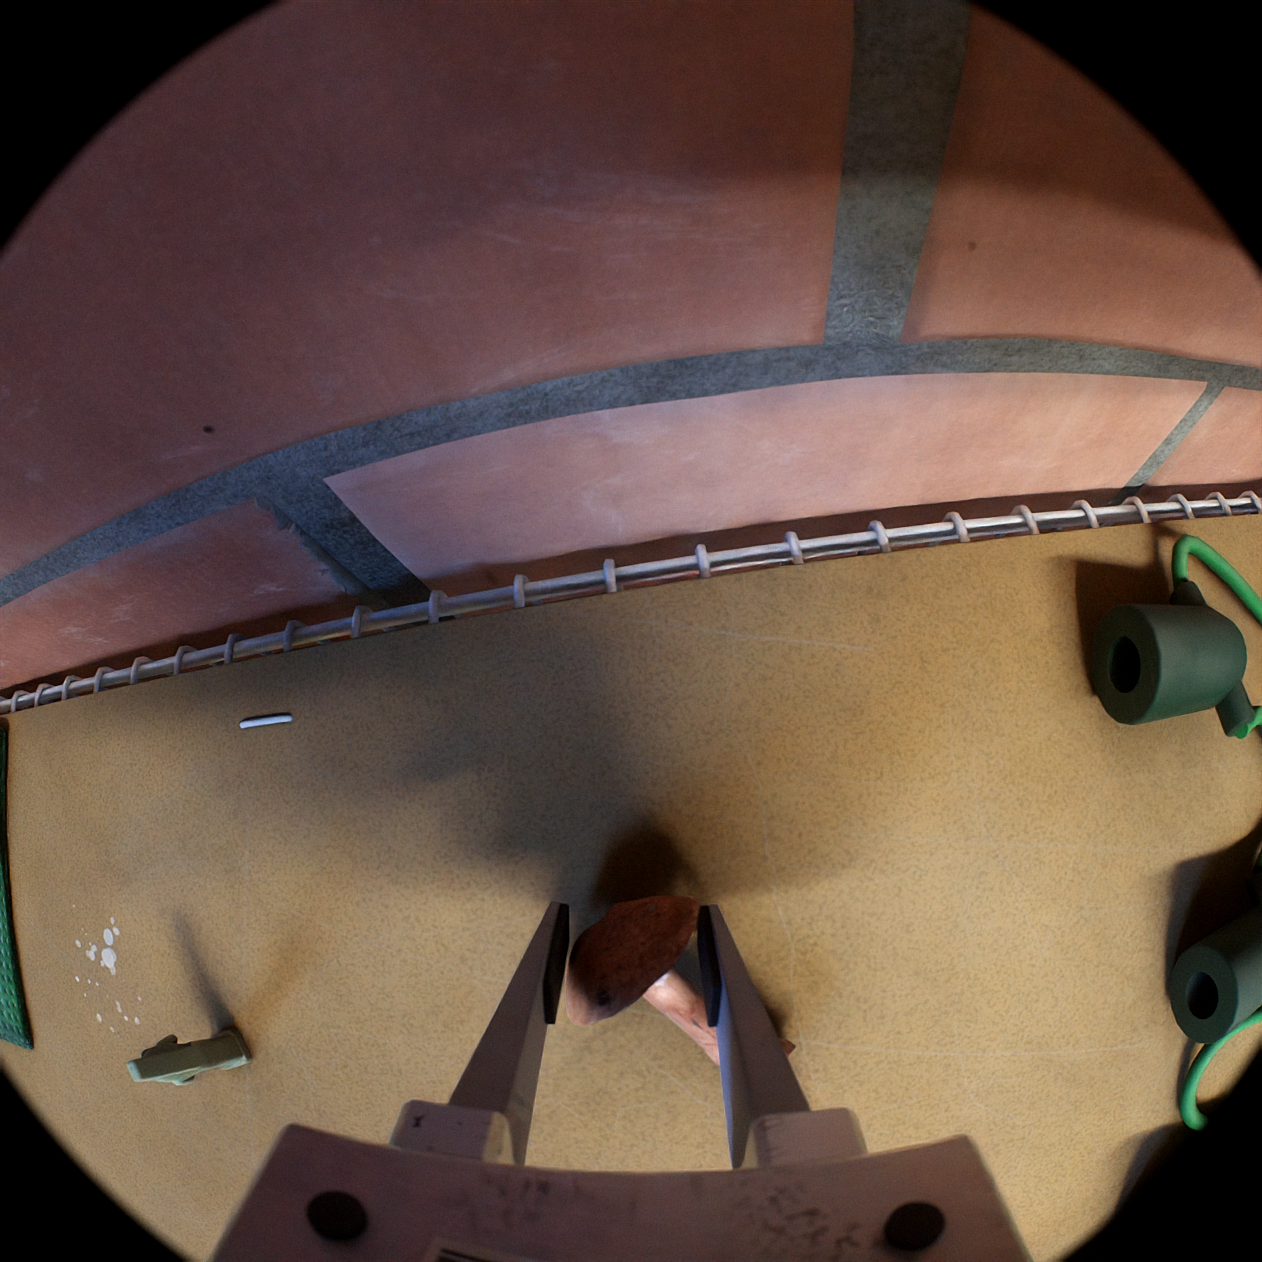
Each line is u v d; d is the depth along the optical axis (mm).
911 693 162
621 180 87
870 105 72
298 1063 151
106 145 51
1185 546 148
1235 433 153
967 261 102
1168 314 106
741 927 151
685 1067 142
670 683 171
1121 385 138
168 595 191
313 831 171
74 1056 155
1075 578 165
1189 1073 108
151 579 179
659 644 175
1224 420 147
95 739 192
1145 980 127
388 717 178
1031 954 137
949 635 165
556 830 164
